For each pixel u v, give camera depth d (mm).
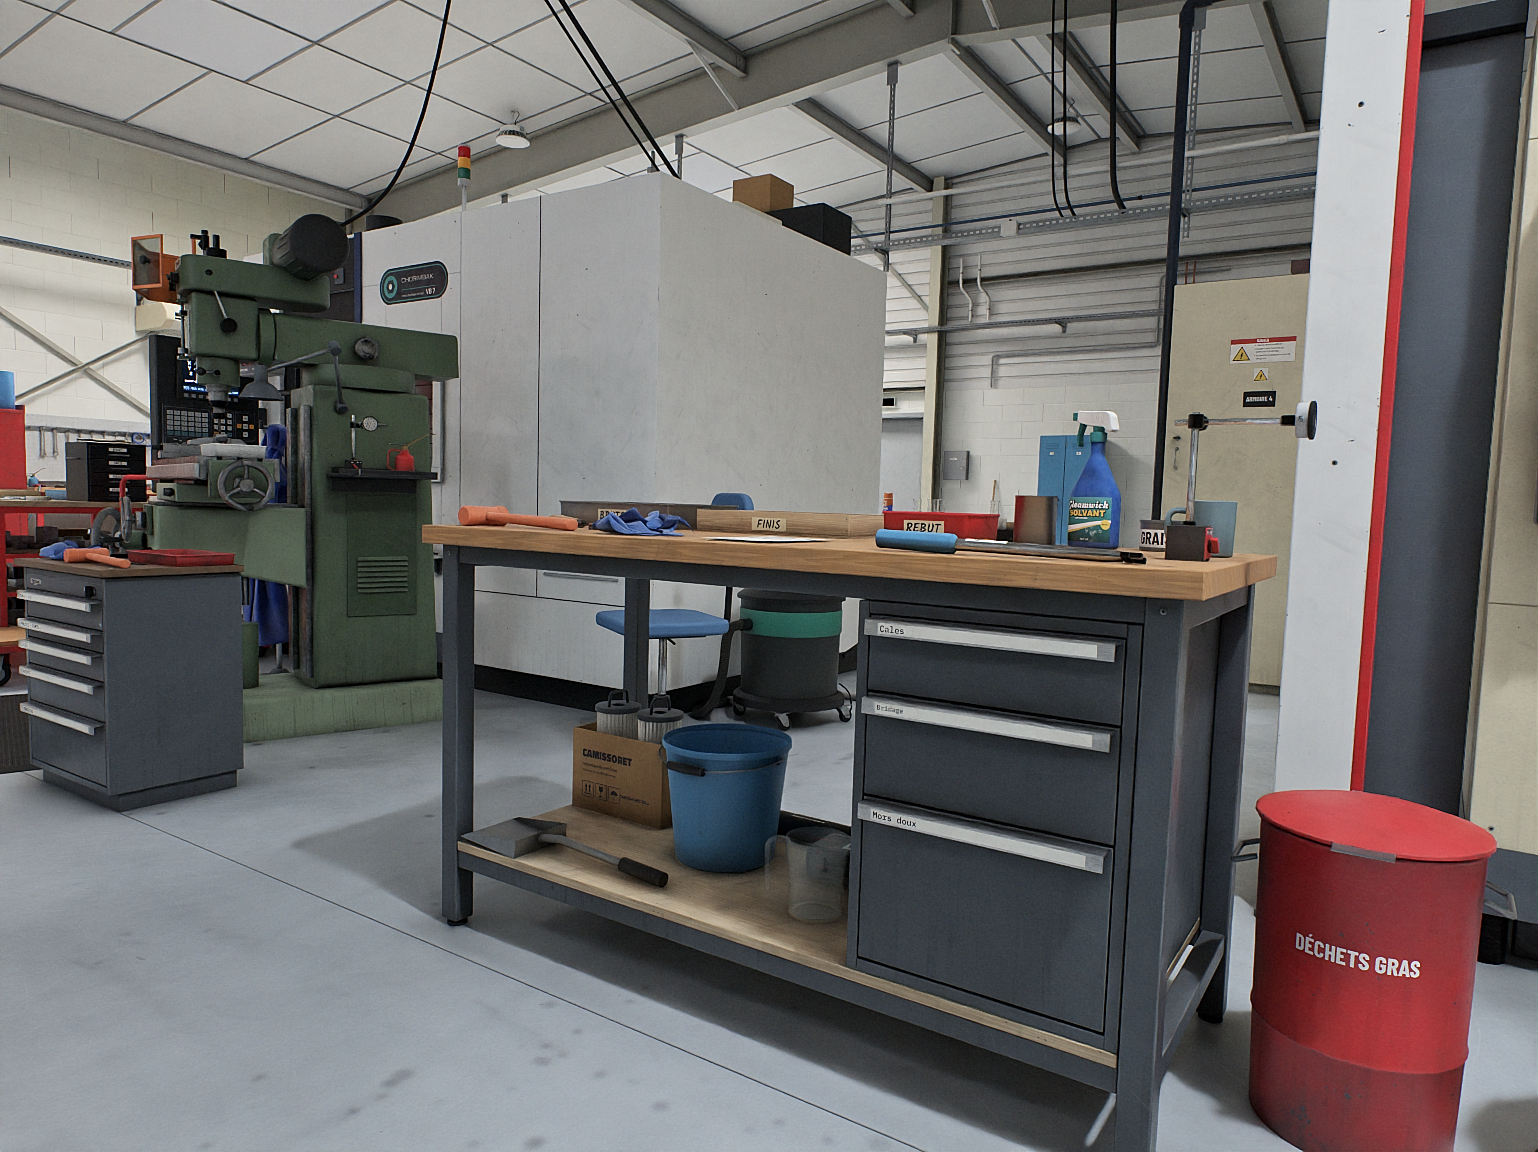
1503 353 2352
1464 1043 1486
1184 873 1748
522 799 3171
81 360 9963
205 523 3727
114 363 10211
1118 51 8887
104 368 10138
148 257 3890
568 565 1975
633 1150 1484
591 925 2257
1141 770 1375
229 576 3135
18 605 5578
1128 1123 1410
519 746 3835
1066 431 11529
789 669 4217
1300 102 9570
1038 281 11621
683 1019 1861
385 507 4114
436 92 9413
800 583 1675
